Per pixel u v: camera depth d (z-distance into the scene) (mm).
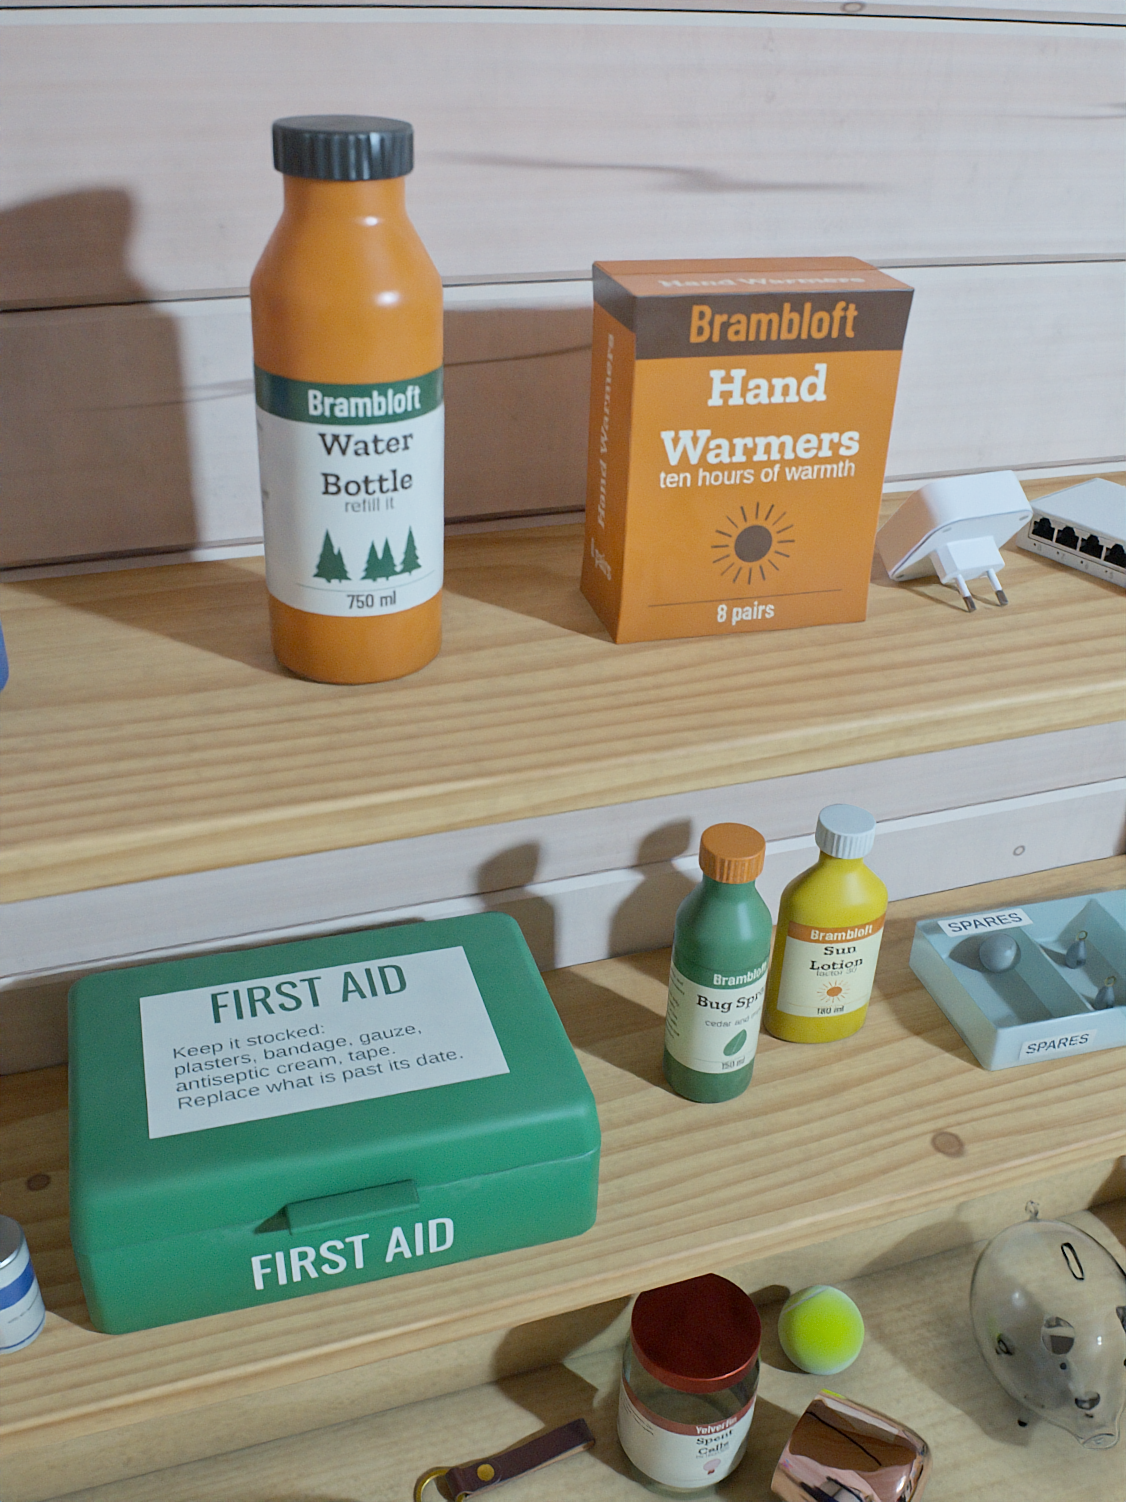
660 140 647
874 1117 778
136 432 636
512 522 726
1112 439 821
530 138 627
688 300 535
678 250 677
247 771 509
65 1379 621
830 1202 724
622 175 649
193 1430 973
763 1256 716
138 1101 649
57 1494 962
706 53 633
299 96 587
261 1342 642
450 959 745
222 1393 633
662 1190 729
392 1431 1019
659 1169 741
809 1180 737
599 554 616
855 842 756
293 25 573
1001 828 959
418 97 603
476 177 628
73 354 610
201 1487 976
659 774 534
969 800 934
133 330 613
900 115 678
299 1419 1005
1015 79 688
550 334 677
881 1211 731
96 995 712
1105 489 728
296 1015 703
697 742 536
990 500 635
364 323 489
